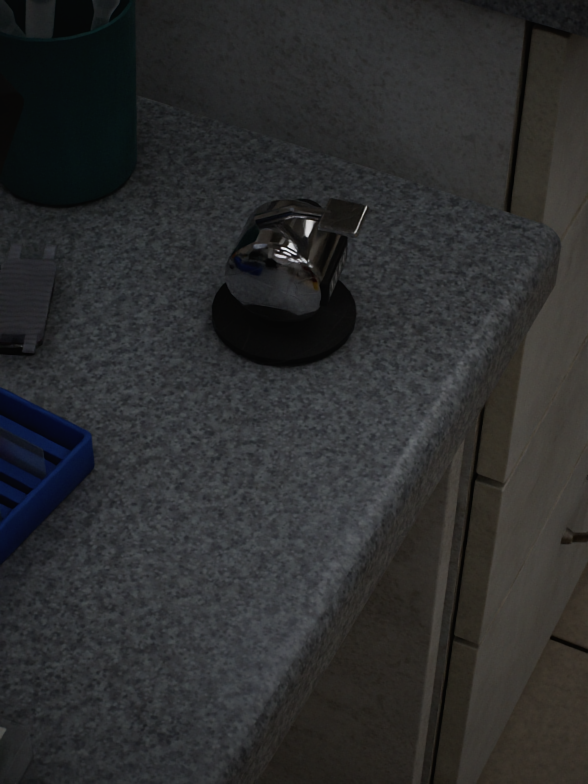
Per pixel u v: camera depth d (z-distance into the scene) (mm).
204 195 848
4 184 845
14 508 680
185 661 655
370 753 1175
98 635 663
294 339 769
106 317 787
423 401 753
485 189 905
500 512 1072
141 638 662
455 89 871
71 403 748
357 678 1122
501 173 893
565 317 1053
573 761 1534
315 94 915
